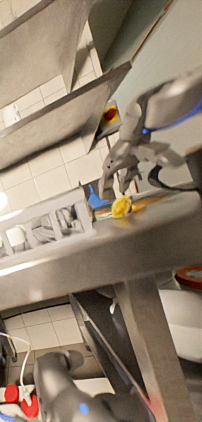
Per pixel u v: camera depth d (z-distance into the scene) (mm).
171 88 195
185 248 162
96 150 769
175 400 212
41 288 200
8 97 769
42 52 617
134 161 320
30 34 542
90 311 527
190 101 189
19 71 659
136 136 264
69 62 658
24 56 607
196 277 371
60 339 961
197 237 159
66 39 602
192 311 323
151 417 411
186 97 188
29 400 446
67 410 91
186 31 947
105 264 180
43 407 127
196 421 211
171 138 1213
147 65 1197
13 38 535
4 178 879
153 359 209
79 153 786
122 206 359
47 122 583
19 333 1011
